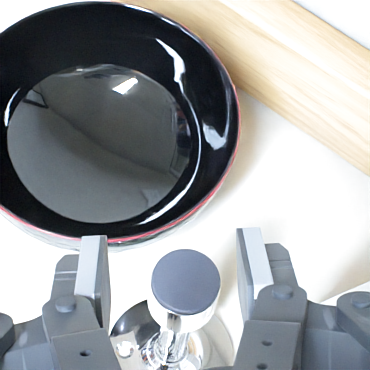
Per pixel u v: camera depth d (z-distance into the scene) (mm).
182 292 444
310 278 573
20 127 575
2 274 558
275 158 609
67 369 207
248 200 594
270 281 251
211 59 554
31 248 567
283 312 235
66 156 580
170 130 585
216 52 617
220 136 555
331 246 584
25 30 558
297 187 601
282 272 263
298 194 599
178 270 449
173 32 565
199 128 575
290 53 569
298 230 587
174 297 443
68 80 589
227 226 585
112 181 576
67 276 267
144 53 583
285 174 604
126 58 588
